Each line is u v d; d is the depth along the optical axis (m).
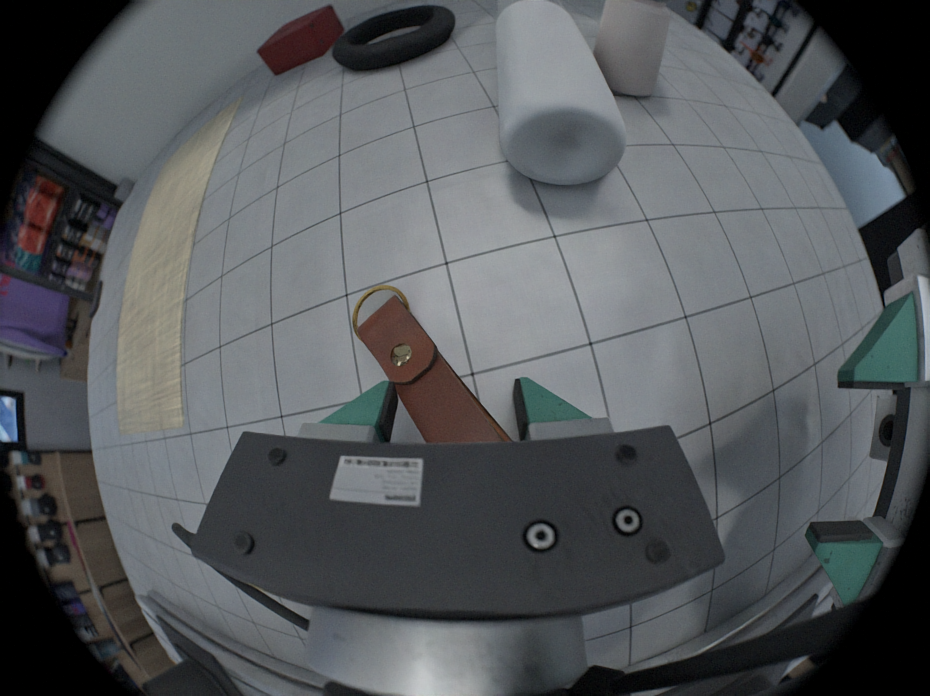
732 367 0.123
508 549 0.054
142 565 0.174
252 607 0.144
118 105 0.140
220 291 0.184
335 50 0.182
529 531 0.057
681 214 0.139
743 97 0.141
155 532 0.172
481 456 0.074
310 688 0.108
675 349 0.131
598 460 0.070
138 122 0.207
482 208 0.158
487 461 0.073
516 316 0.146
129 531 0.184
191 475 0.167
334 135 0.189
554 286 0.145
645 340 0.135
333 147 0.186
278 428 0.158
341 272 0.165
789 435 0.108
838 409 0.097
